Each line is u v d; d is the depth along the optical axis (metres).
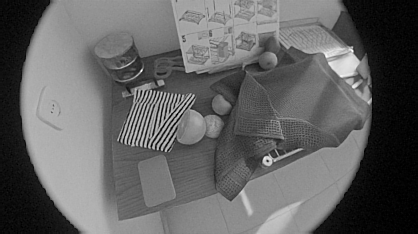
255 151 0.408
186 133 0.390
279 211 0.931
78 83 0.446
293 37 0.714
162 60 0.657
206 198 1.002
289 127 0.422
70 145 0.340
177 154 0.445
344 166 1.048
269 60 0.565
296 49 0.659
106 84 0.670
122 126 0.498
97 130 0.491
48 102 0.289
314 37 0.742
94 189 0.376
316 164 1.083
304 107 0.478
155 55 0.685
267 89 0.521
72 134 0.359
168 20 0.585
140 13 0.530
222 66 0.599
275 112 0.458
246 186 1.034
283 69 0.519
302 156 0.427
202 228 0.902
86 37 0.531
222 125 0.463
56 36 0.369
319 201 0.935
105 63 0.483
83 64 0.502
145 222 0.628
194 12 0.505
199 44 0.559
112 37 0.497
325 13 0.770
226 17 0.537
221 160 0.410
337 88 0.511
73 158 0.336
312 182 1.015
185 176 0.412
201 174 0.414
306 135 0.383
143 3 0.505
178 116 0.495
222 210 0.958
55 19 0.368
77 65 0.461
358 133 1.188
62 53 0.389
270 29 0.599
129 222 0.493
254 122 0.430
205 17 0.521
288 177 1.049
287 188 1.008
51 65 0.333
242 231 0.882
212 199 0.997
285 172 1.070
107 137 0.549
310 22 0.804
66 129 0.341
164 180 0.390
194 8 0.499
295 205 0.942
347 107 0.454
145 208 0.369
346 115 0.431
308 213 0.901
